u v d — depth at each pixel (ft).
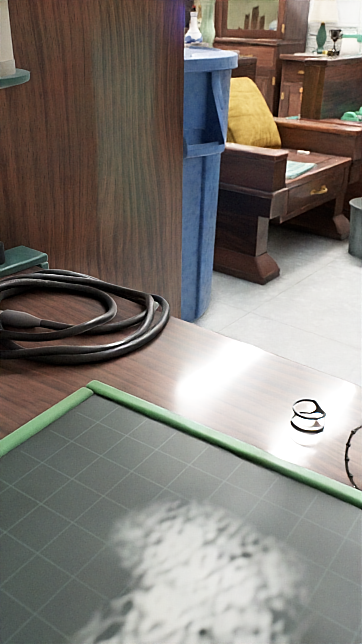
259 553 0.852
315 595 0.791
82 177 2.195
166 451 1.049
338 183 8.909
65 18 1.941
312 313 7.188
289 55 13.706
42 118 1.984
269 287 7.863
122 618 0.759
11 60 1.167
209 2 9.713
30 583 0.804
